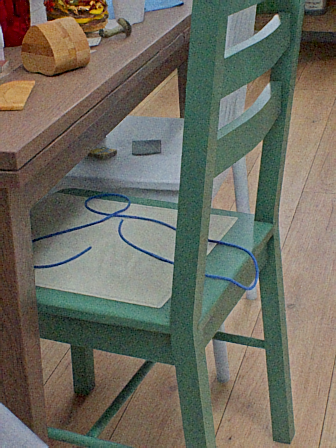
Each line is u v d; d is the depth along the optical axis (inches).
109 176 69.65
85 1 64.33
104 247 57.64
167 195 69.22
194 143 43.78
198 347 49.07
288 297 87.67
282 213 106.71
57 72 53.87
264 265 61.78
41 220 62.07
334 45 186.44
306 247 97.89
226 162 47.57
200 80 42.36
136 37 63.26
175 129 79.96
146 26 66.69
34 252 57.34
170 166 71.21
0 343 48.51
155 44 62.07
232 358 77.97
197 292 47.54
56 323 52.33
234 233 59.01
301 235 100.80
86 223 61.30
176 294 47.69
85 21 64.39
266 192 59.57
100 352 79.67
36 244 58.45
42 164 44.43
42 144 44.27
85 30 64.88
